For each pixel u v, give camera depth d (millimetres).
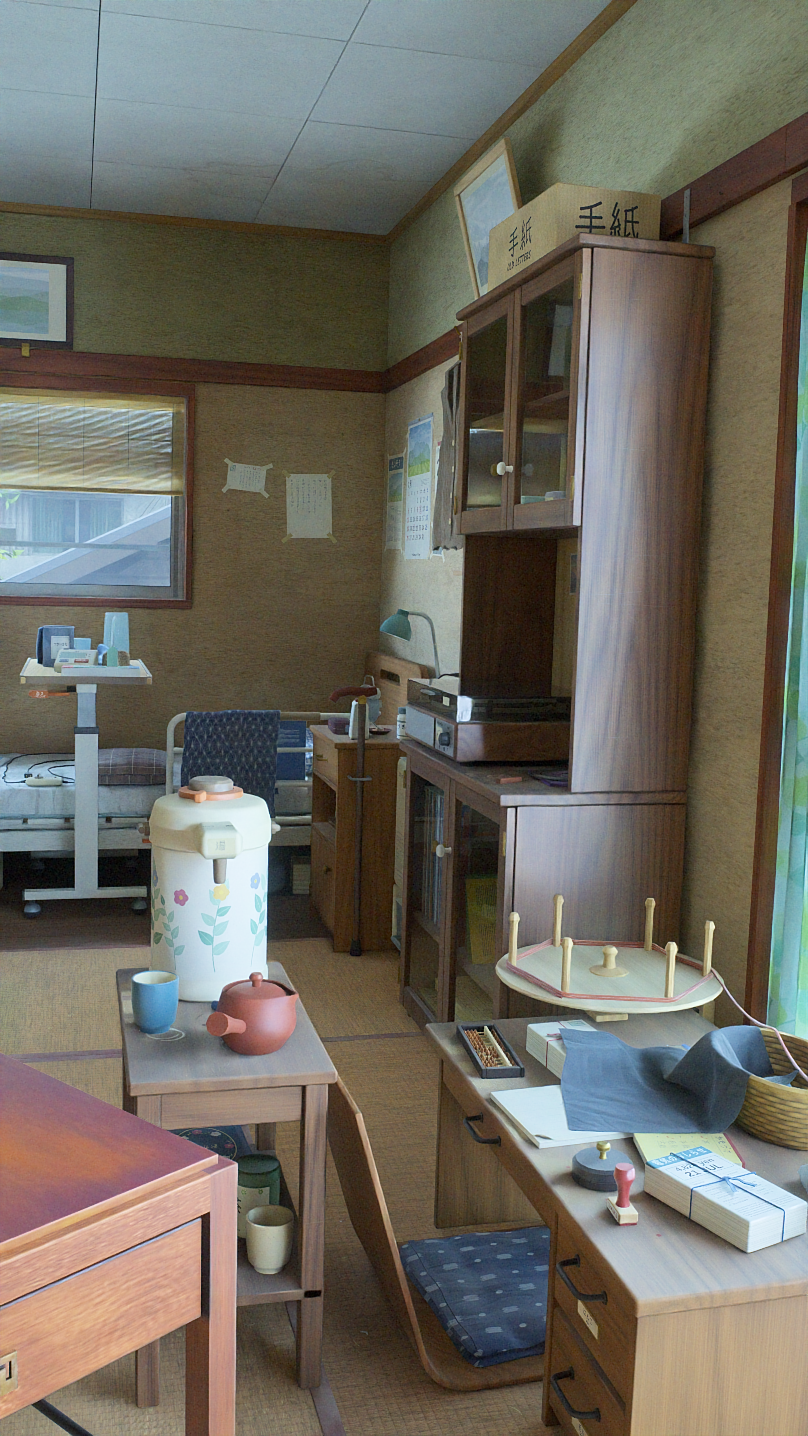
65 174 4388
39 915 4112
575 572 3118
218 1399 1219
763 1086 1750
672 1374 1433
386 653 5167
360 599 5248
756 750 2359
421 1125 2631
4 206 4732
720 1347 1445
